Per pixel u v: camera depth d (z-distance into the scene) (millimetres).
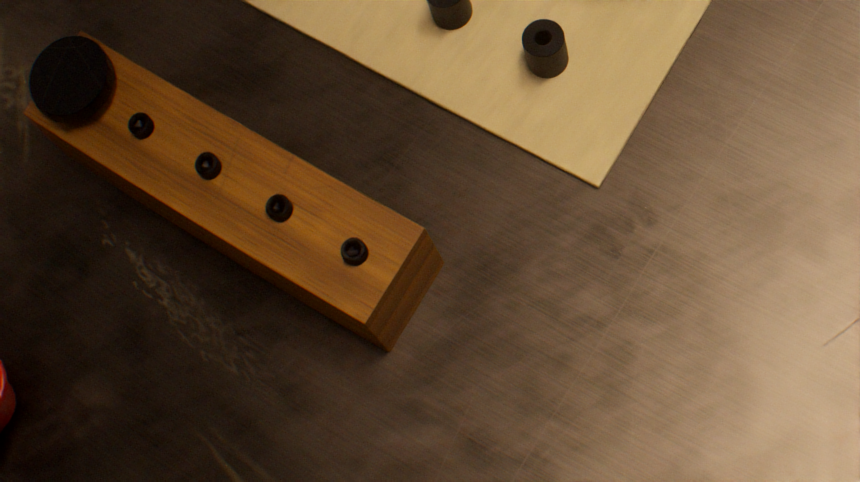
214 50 616
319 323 566
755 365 559
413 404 552
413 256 536
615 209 586
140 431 546
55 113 537
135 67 562
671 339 563
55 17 624
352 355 560
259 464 541
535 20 594
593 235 581
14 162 594
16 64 614
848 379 556
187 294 570
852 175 591
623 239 580
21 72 612
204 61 614
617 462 543
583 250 579
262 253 530
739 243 580
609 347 562
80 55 548
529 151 594
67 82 543
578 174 589
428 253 551
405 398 553
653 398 553
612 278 574
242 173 543
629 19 618
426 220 584
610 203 587
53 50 549
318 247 531
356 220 536
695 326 565
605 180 591
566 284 573
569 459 543
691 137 599
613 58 610
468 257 577
